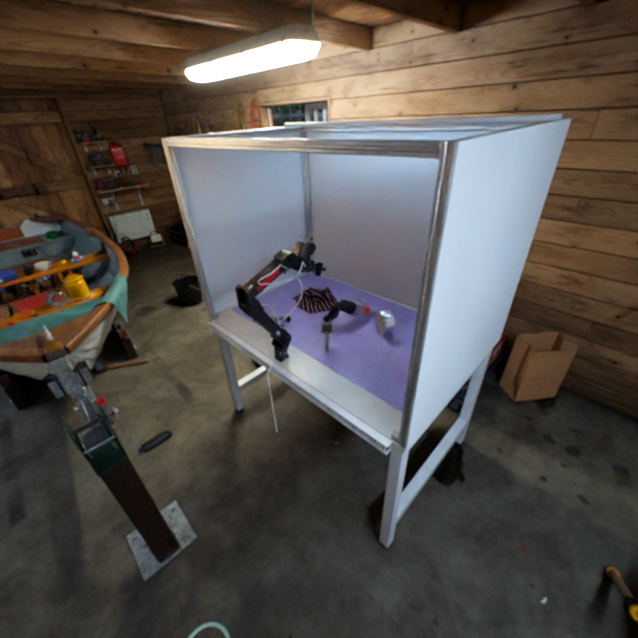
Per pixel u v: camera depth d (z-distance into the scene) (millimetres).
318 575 1460
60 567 1539
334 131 1752
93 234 3446
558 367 2101
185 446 2074
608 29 1522
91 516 1732
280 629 1314
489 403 2244
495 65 1875
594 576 1407
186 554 1558
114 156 4732
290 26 1634
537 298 2211
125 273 2260
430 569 1458
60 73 3136
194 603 1399
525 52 1760
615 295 1899
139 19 1912
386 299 1956
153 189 5274
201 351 2914
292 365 1487
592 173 1761
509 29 1770
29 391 2585
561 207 1917
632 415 2081
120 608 1397
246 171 1733
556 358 2047
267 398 2390
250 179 1767
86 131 4451
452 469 1851
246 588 1434
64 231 4251
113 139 4691
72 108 4269
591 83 1630
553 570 1432
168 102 4771
